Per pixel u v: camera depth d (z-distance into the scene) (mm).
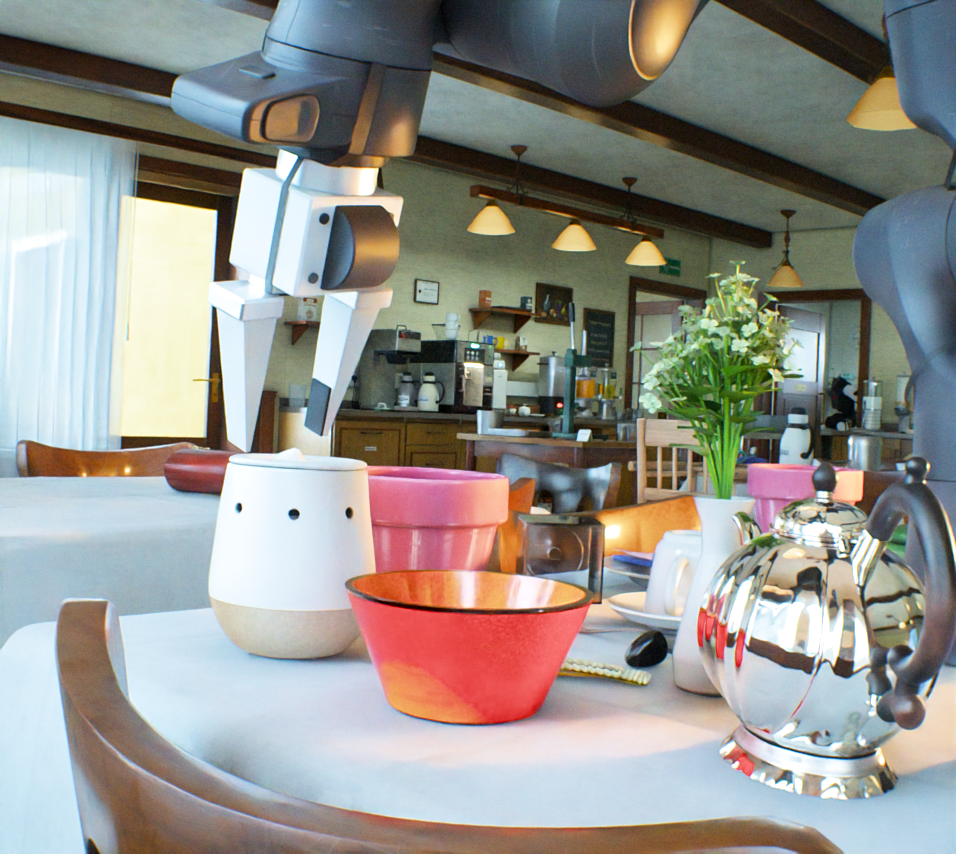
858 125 4193
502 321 8843
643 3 538
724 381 730
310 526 761
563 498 2825
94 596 1475
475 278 8619
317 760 565
